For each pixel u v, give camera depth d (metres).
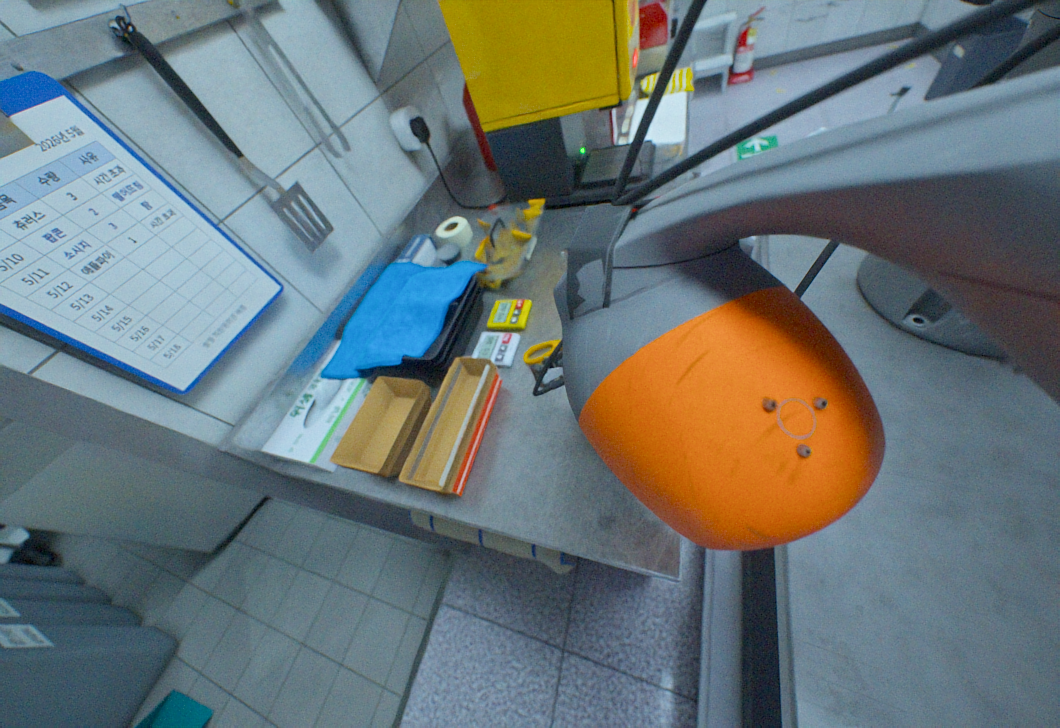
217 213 0.519
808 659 0.301
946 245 0.088
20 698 1.013
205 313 0.495
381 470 0.469
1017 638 0.277
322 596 1.325
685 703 0.907
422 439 0.486
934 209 0.085
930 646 0.287
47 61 0.366
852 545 0.337
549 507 0.432
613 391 0.148
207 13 0.487
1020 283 0.079
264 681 1.204
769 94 2.742
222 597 1.433
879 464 0.128
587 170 0.829
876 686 0.282
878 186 0.090
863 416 0.124
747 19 2.815
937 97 2.049
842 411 0.121
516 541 0.502
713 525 0.128
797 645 0.307
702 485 0.125
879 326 0.461
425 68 0.922
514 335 0.607
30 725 1.033
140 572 1.618
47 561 1.783
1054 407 0.359
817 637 0.307
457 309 0.619
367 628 1.217
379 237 0.808
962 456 0.356
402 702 1.065
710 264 0.144
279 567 1.445
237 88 0.534
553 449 0.477
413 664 1.116
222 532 1.542
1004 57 1.803
